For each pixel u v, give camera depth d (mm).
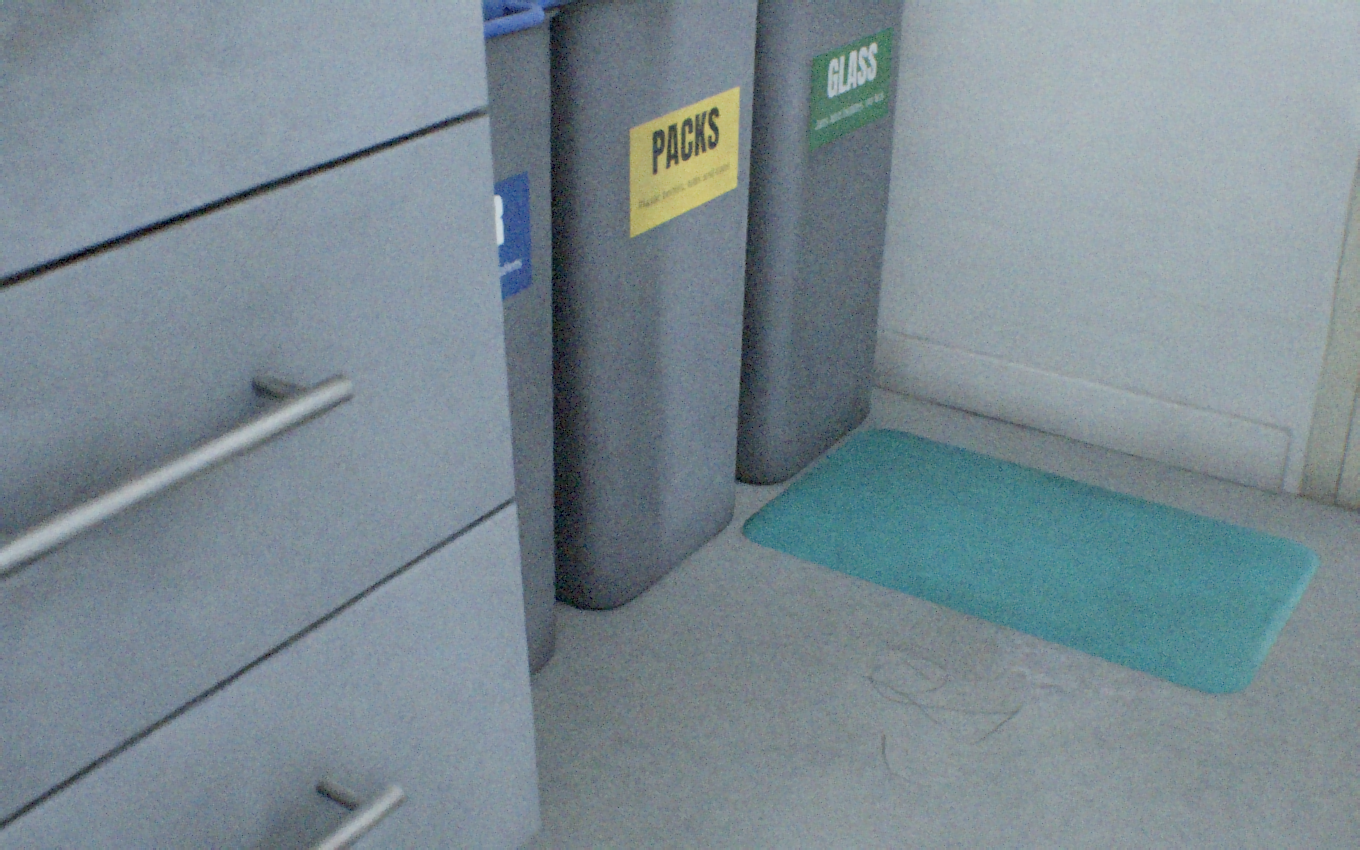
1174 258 1302
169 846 598
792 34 1156
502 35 885
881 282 1480
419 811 728
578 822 964
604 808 975
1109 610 1156
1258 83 1206
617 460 1115
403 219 623
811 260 1272
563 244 1031
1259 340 1286
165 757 585
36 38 467
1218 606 1158
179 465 514
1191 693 1071
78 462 520
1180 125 1256
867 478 1343
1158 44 1240
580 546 1146
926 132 1392
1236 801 969
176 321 540
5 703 518
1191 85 1238
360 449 635
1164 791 980
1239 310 1287
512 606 750
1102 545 1239
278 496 603
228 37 528
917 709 1062
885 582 1202
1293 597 1172
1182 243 1293
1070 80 1295
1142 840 940
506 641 753
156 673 572
